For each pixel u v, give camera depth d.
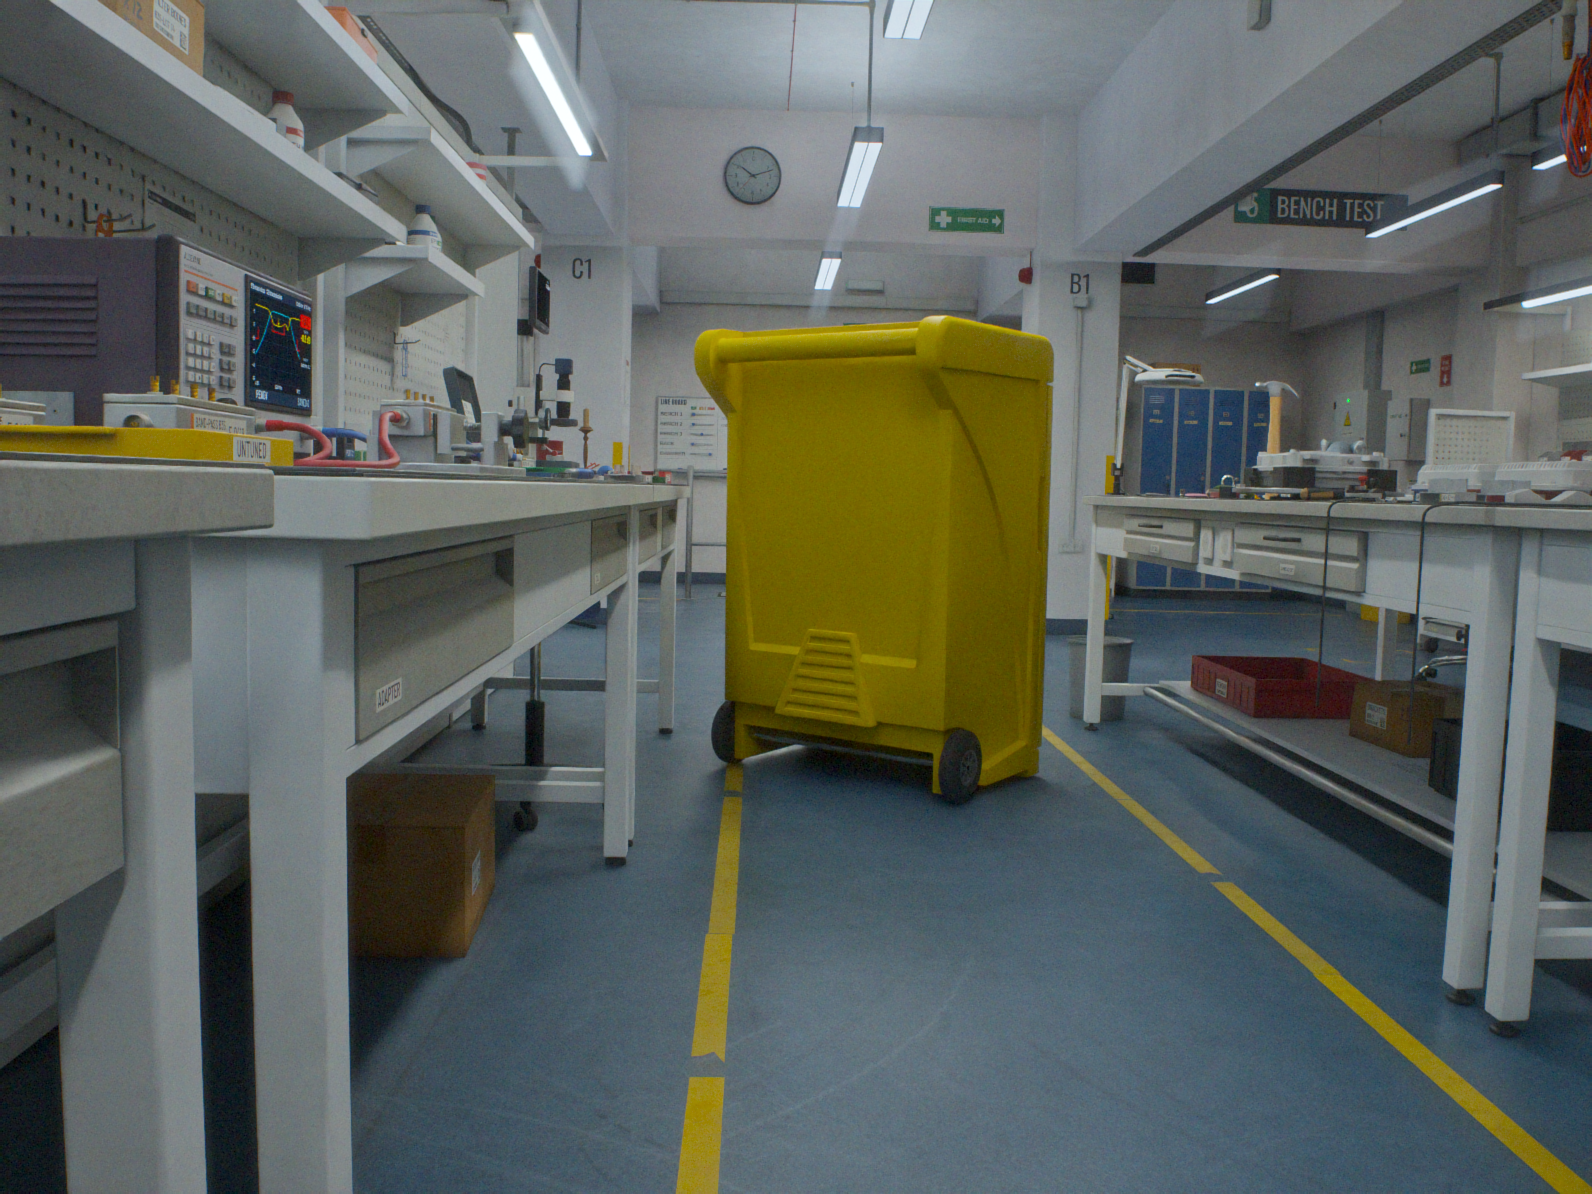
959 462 3.540
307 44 2.347
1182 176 6.016
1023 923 2.623
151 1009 0.609
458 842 2.330
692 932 2.523
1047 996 2.239
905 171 8.005
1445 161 8.062
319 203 2.439
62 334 1.334
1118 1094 1.869
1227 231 8.072
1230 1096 1.866
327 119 2.770
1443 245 8.105
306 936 0.862
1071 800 3.702
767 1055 1.978
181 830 0.633
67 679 0.578
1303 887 2.902
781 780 3.869
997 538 3.751
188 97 1.754
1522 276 8.000
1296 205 8.062
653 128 7.953
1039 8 6.131
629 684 2.945
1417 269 8.295
